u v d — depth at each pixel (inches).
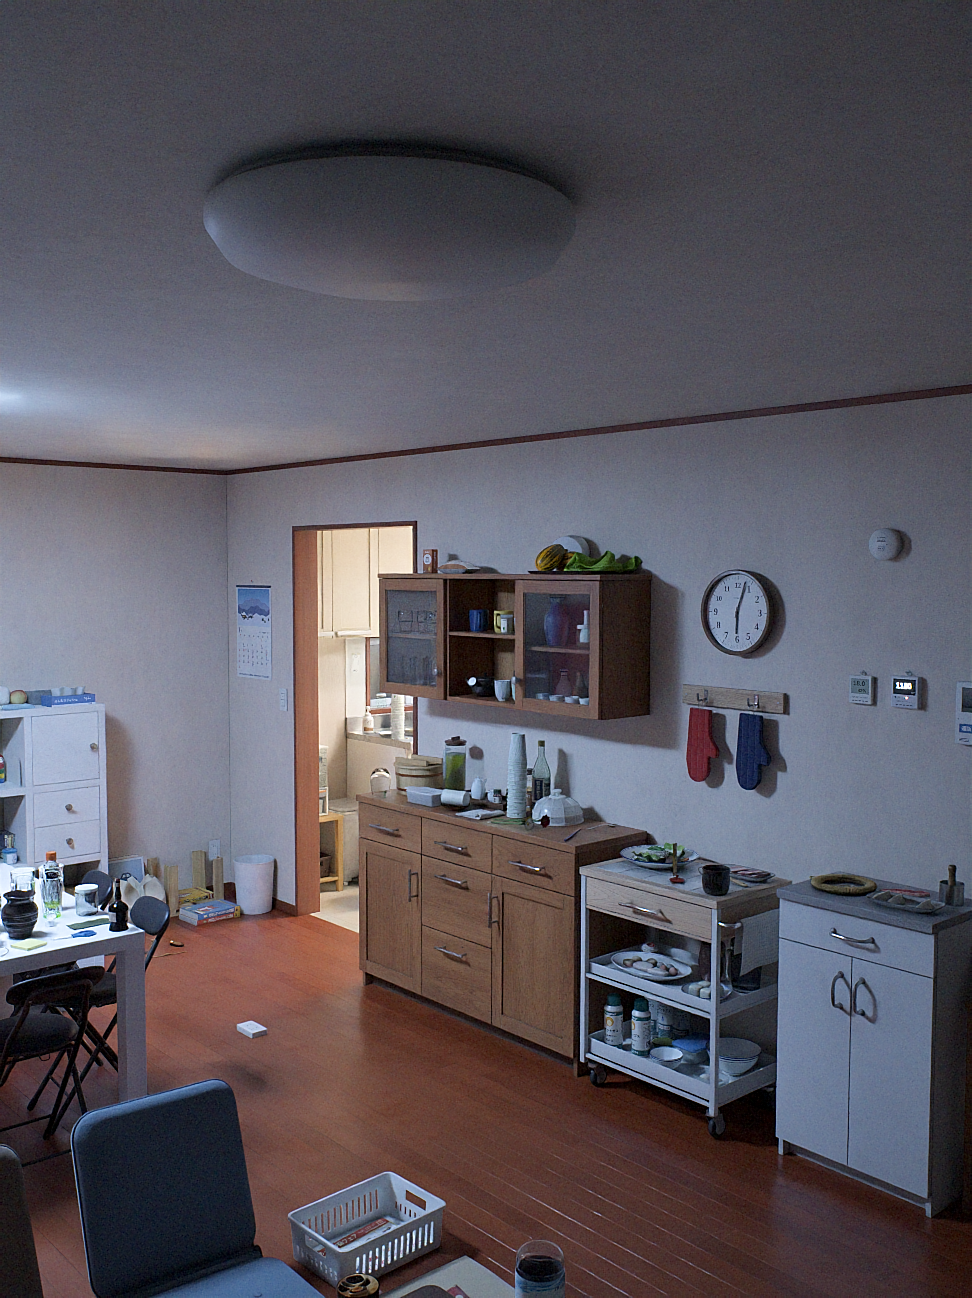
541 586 183.98
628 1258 130.61
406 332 113.21
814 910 147.75
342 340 117.23
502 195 64.40
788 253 84.67
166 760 267.66
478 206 64.14
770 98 56.81
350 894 276.34
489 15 48.34
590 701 177.39
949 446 146.85
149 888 254.67
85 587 253.63
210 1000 208.39
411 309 103.16
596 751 192.46
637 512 184.04
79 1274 127.48
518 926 184.55
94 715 243.66
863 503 155.74
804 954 149.08
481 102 57.35
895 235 80.06
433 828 198.36
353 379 141.39
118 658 259.17
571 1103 168.47
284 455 236.55
